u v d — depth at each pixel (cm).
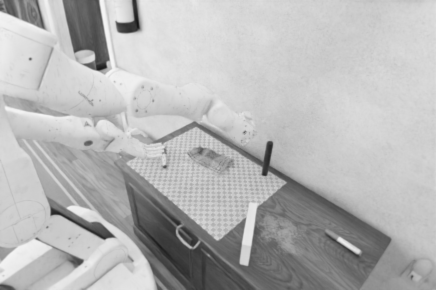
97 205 178.1
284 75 108.7
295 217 108.5
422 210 93.0
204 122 155.6
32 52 41.9
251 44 113.1
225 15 115.9
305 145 115.6
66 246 92.0
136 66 179.9
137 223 151.1
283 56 105.6
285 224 106.0
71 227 90.3
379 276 117.0
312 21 92.9
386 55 81.8
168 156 133.0
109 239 106.9
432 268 98.3
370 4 78.8
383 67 83.9
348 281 90.0
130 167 127.1
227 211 109.7
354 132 99.0
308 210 111.2
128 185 137.4
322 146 110.3
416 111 82.3
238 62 121.5
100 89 55.9
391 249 107.8
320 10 89.6
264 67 113.4
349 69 91.2
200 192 116.7
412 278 102.1
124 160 130.5
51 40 43.7
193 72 144.4
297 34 98.4
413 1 71.2
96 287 101.3
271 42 106.6
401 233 102.0
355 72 90.3
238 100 130.7
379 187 101.1
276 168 132.3
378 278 117.8
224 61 126.7
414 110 82.6
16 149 65.3
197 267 120.5
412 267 101.2
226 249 97.8
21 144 220.8
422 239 96.9
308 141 113.8
